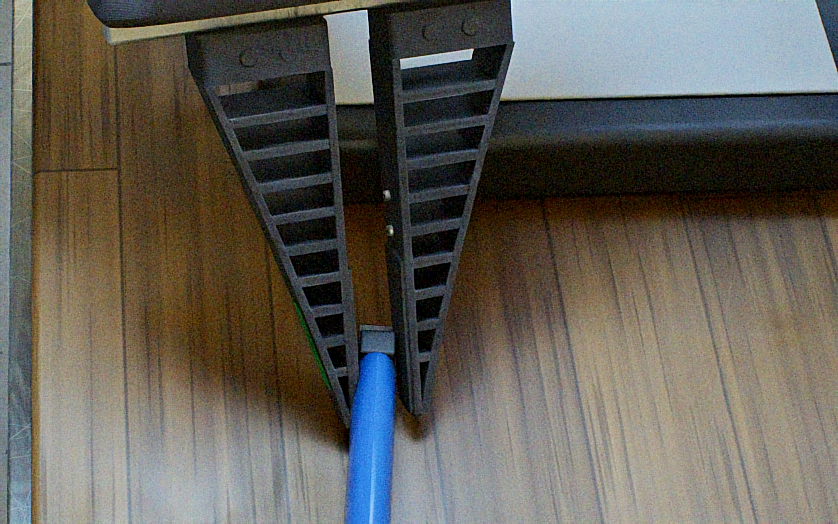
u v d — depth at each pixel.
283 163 0.567
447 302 0.580
